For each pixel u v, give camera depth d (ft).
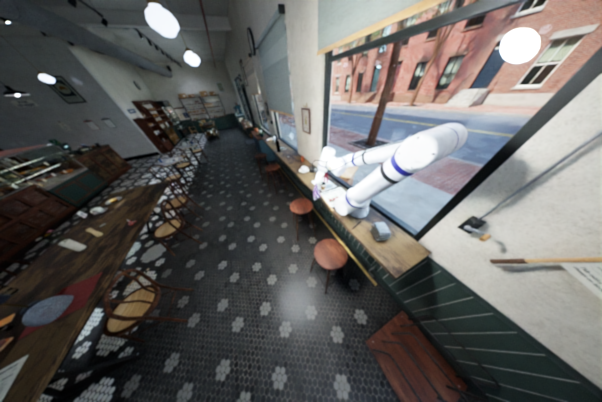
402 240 3.272
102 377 3.921
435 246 2.895
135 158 19.656
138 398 3.636
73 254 4.481
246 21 8.242
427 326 3.877
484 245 2.193
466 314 2.807
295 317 4.677
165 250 7.210
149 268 6.490
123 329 3.632
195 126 29.892
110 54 10.912
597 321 1.558
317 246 4.367
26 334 2.929
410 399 3.254
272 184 11.512
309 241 6.952
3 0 5.457
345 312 4.676
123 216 5.829
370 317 4.527
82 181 11.523
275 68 6.760
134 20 10.272
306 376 3.701
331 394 3.454
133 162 18.831
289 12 4.435
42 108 14.248
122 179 14.702
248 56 9.799
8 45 11.807
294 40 4.718
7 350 2.754
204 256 6.756
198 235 7.829
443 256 2.821
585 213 1.408
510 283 2.081
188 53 9.372
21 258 7.540
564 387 1.955
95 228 5.377
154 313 5.082
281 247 6.811
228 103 30.824
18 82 12.927
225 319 4.782
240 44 11.417
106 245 4.667
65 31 7.622
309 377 3.684
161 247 7.380
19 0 5.973
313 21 3.687
